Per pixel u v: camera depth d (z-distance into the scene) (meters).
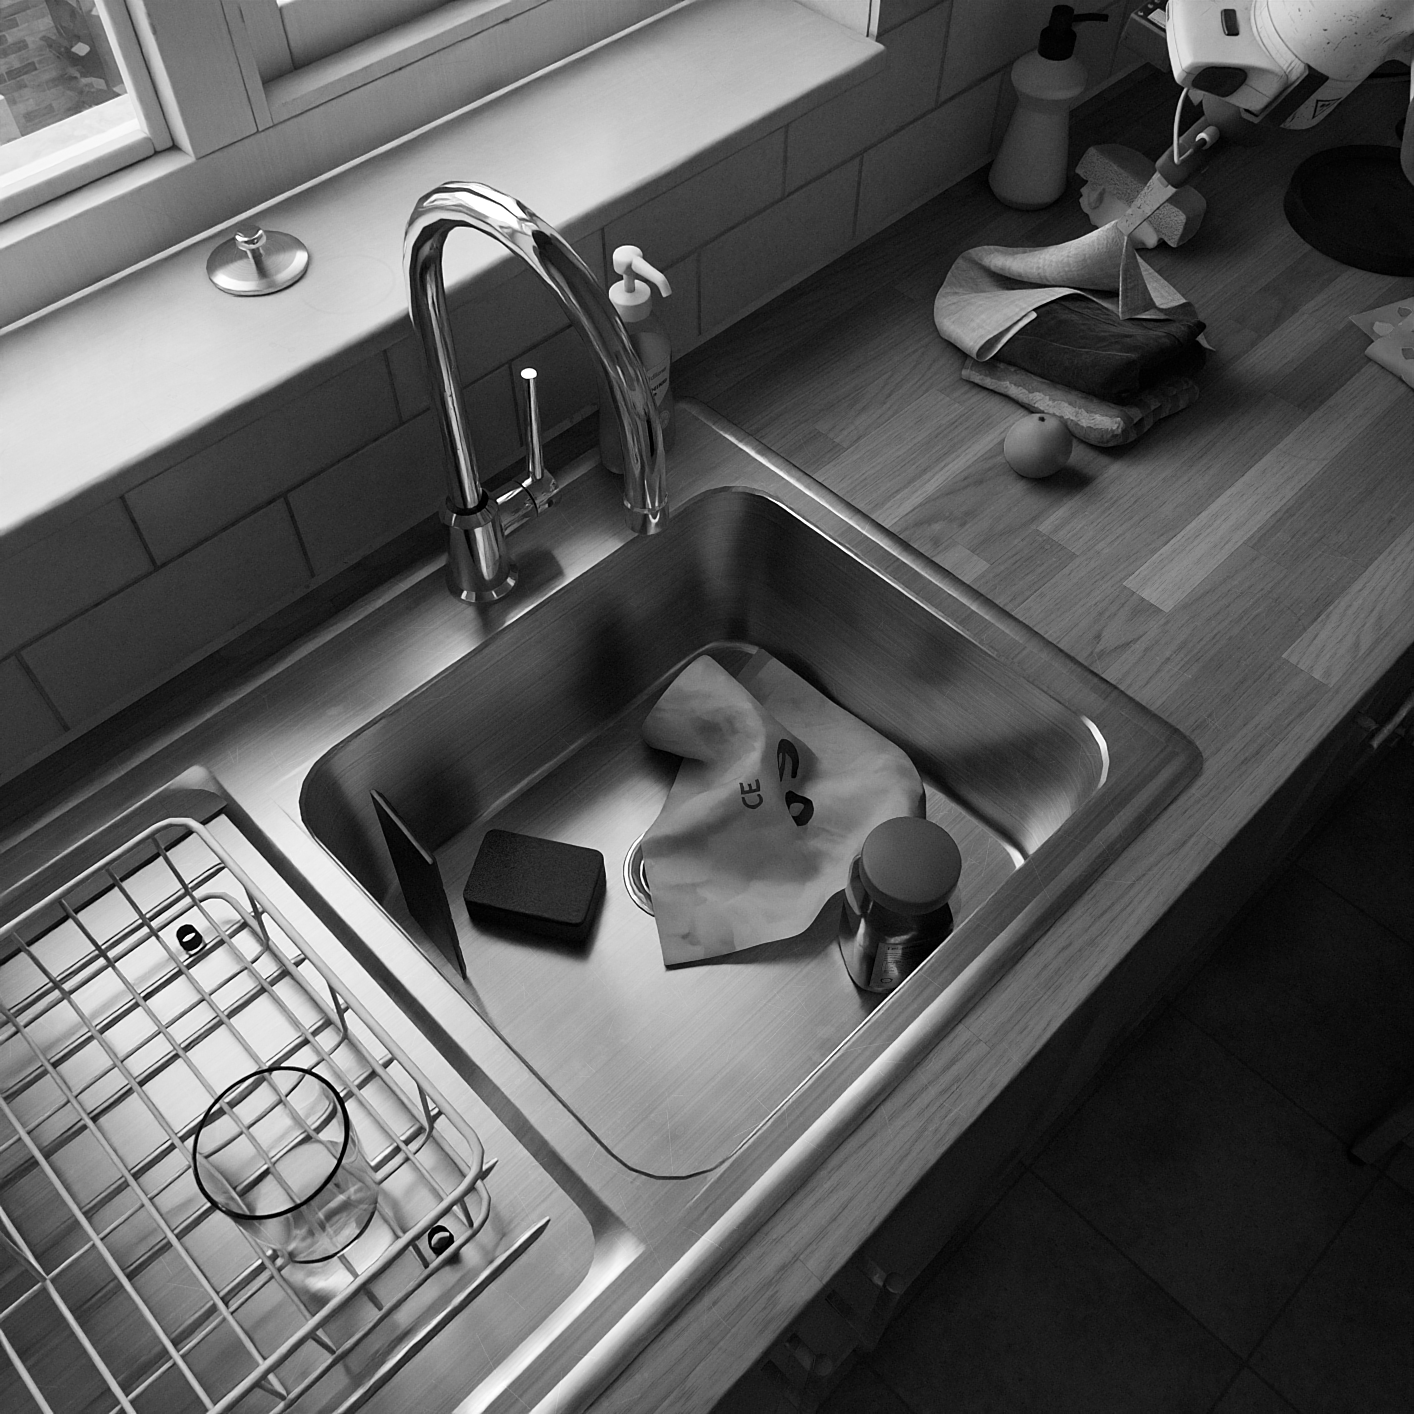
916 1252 1.346
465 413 0.872
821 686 1.151
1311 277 1.227
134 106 0.891
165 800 0.893
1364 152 1.314
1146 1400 1.505
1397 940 1.839
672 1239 0.727
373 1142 0.763
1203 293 1.213
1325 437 1.103
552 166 0.992
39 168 0.901
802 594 1.099
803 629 1.125
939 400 1.128
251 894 0.750
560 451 1.091
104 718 0.931
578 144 1.009
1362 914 1.862
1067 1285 1.576
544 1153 0.756
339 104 0.959
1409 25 0.820
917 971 0.821
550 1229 0.736
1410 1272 1.586
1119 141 1.357
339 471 0.960
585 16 1.070
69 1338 0.703
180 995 0.816
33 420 0.829
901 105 1.185
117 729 0.927
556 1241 0.732
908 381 1.142
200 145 0.902
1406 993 1.793
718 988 0.998
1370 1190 1.641
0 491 0.793
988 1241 1.604
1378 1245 1.603
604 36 1.095
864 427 1.108
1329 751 1.347
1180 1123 1.689
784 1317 0.706
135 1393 0.673
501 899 1.005
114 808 0.886
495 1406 0.679
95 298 0.899
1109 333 1.078
